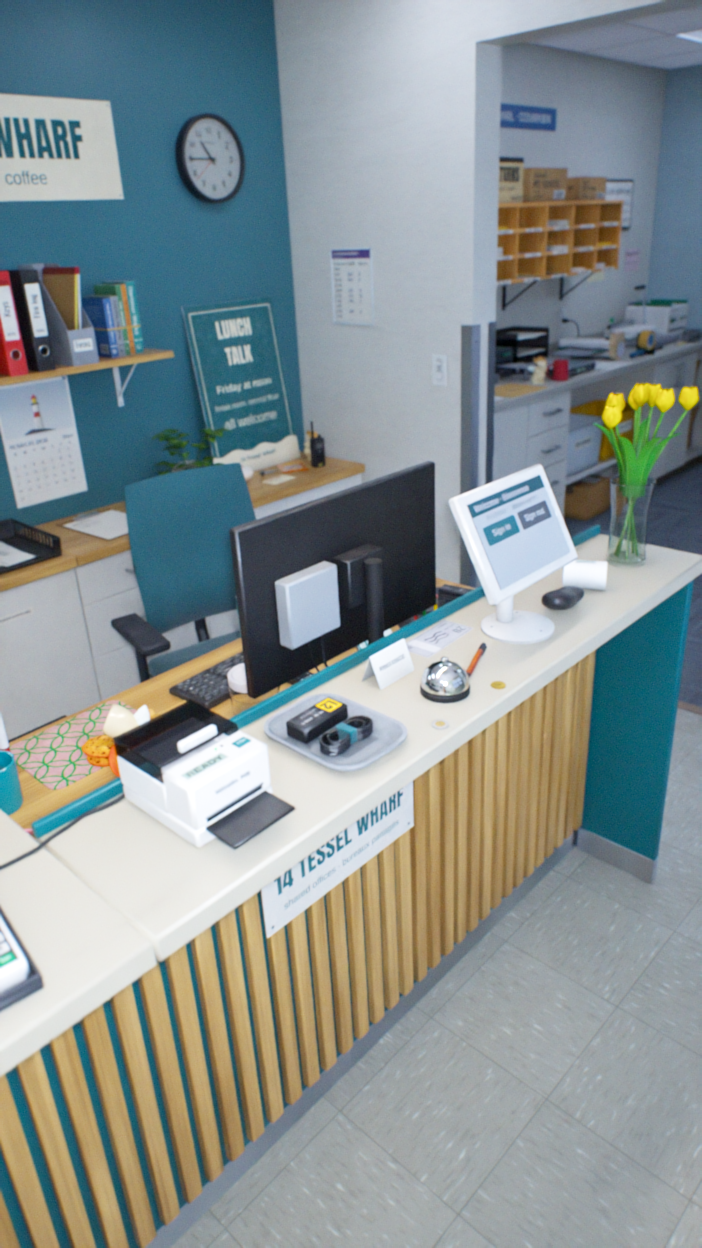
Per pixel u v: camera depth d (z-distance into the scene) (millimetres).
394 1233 1546
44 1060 1206
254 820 1091
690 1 2381
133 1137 1359
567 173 4470
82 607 2872
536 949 2130
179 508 2566
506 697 1411
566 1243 1517
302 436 3950
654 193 5739
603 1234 1527
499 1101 1768
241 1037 1498
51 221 2860
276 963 1518
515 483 1575
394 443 3590
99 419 3175
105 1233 1369
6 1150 1174
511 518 1544
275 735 1309
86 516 3125
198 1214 1580
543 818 2199
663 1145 1668
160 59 2993
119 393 3201
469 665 1488
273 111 3386
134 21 2892
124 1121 1333
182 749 1106
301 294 3672
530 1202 1583
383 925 1771
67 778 1631
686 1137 1680
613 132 5190
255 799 1131
